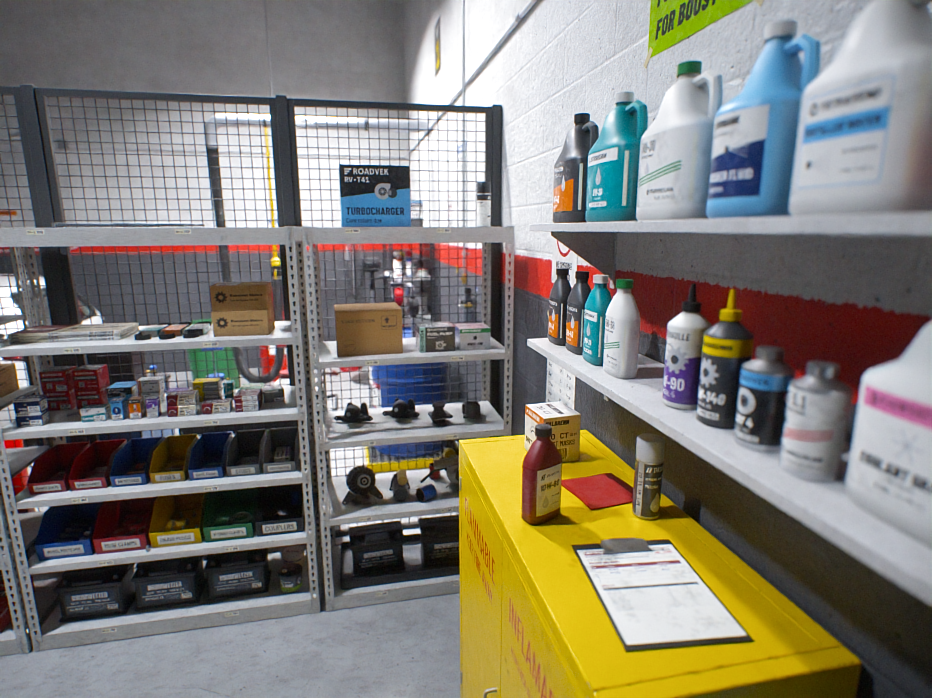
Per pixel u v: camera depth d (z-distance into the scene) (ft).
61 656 7.838
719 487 4.160
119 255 22.165
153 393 8.328
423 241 7.838
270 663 7.698
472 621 5.782
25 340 7.400
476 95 11.024
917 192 2.061
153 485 7.934
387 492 9.294
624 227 3.744
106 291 22.340
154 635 8.237
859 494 2.316
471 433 8.607
